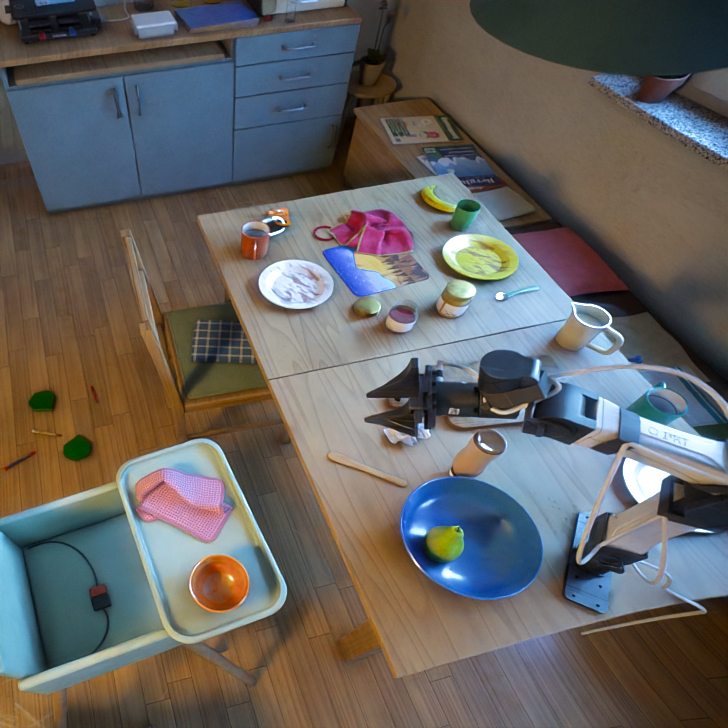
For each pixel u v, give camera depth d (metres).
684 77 1.686
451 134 2.531
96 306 2.527
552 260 1.949
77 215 2.921
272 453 2.063
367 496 1.195
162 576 1.125
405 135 2.531
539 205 2.270
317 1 2.412
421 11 2.671
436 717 1.563
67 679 1.085
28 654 1.090
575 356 1.413
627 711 1.580
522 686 1.606
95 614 1.248
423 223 1.732
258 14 2.420
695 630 1.699
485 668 1.633
